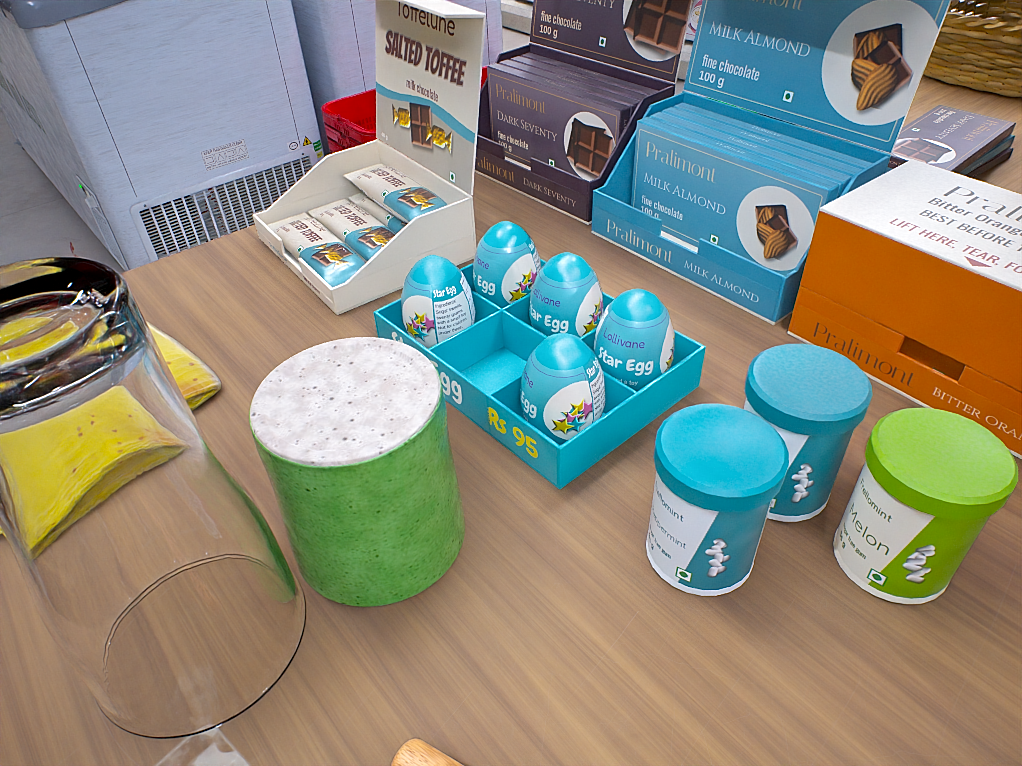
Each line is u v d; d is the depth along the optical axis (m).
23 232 2.527
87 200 1.975
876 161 0.466
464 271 0.483
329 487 0.273
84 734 0.287
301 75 2.093
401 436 0.275
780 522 0.352
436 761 0.257
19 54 1.880
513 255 0.446
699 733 0.278
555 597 0.325
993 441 0.289
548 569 0.337
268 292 0.525
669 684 0.293
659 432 0.302
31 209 2.661
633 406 0.384
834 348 0.440
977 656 0.297
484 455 0.393
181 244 2.203
